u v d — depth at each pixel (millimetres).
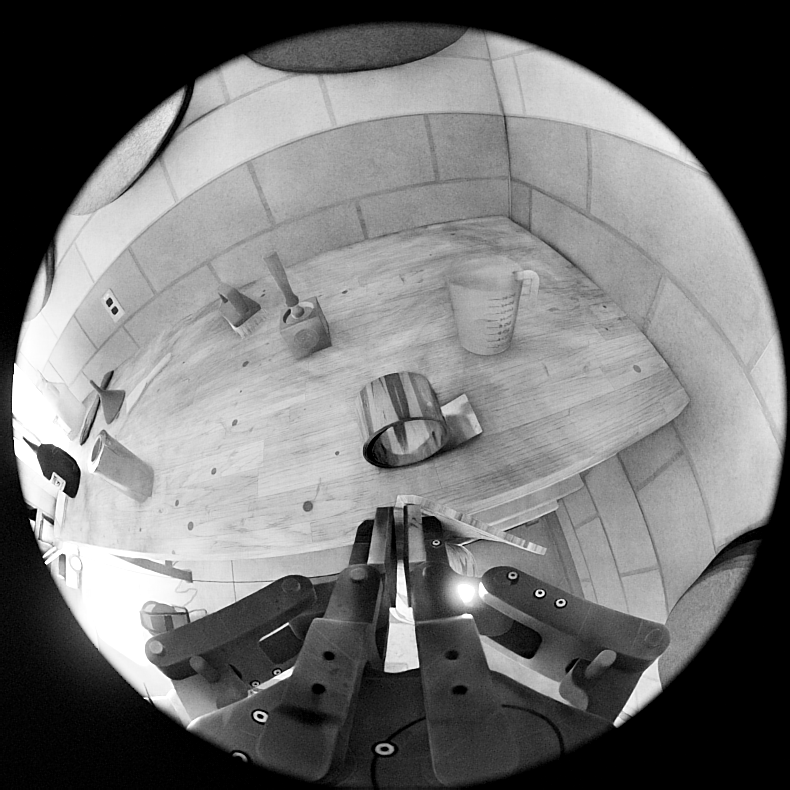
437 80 297
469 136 446
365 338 423
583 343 350
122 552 286
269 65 162
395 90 321
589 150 254
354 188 532
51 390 382
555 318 385
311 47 140
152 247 449
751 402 131
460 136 446
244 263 607
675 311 266
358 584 67
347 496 292
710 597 111
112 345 594
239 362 457
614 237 336
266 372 425
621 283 374
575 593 792
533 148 389
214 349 504
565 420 294
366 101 341
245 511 298
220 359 477
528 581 60
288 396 386
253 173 427
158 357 569
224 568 1090
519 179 515
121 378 592
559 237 496
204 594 1006
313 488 303
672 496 336
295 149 411
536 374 335
